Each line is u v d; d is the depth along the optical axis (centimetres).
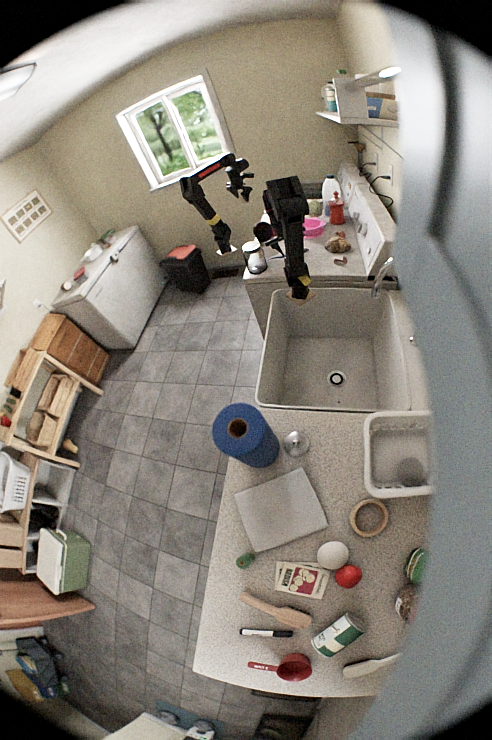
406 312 77.6
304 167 143.9
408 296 16.6
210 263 256.5
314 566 45.8
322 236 103.2
